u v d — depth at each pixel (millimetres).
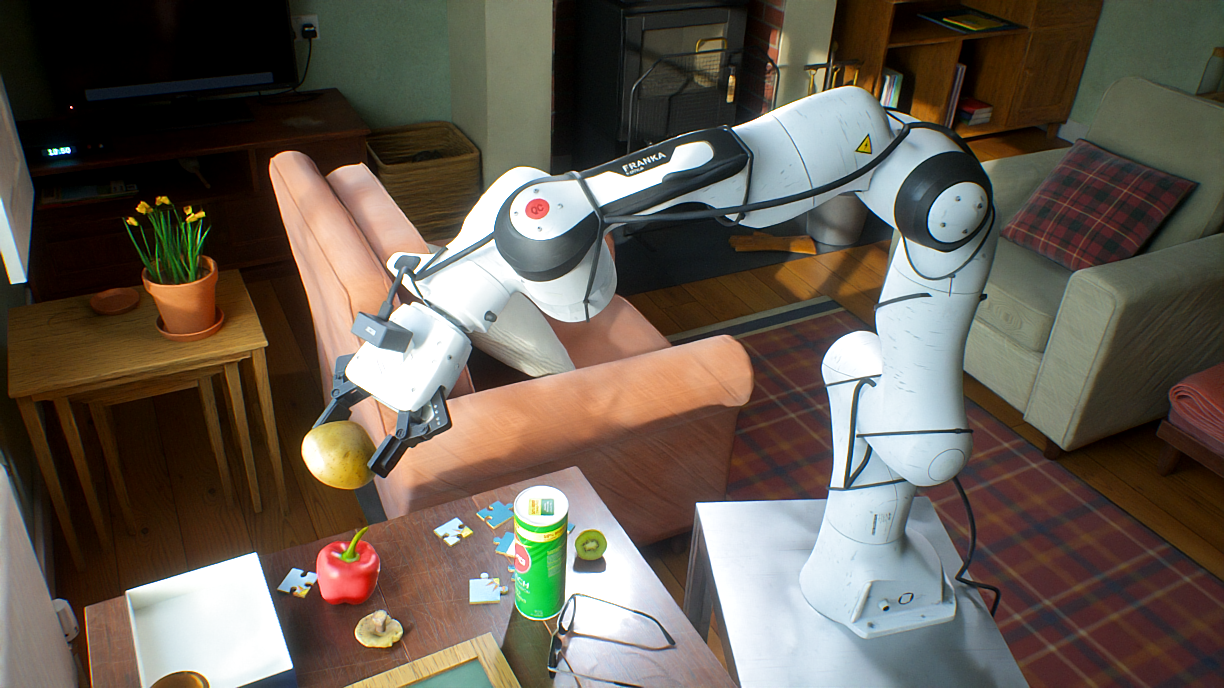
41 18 2965
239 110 3371
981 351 2854
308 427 2769
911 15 4591
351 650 1243
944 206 1008
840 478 1334
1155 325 2517
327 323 2056
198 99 3470
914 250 1146
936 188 1004
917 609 1425
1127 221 2729
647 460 2144
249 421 2779
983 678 1341
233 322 2240
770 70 4069
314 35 3508
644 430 2035
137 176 3329
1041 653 2208
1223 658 2220
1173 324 2555
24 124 3078
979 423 2924
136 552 2343
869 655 1365
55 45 3017
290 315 3258
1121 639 2253
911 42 4221
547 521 1200
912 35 4299
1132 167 2793
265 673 1205
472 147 3682
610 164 970
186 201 3189
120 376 2073
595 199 948
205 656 1222
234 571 1323
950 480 2698
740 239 3818
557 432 1924
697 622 1717
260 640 1246
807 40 4042
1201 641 2259
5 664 1304
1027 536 2525
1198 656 2222
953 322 1165
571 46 4005
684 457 2194
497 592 1329
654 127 3800
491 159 3657
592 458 2060
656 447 2137
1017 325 2702
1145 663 2198
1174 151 2767
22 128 3050
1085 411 2587
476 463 1864
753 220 1030
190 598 1298
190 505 2485
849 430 1318
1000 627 2266
